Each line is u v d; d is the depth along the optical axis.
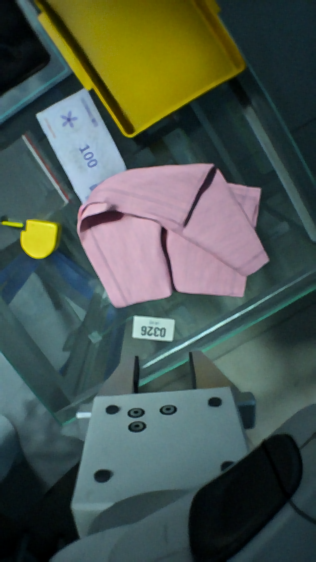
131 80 0.559
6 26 0.528
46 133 0.588
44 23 0.494
